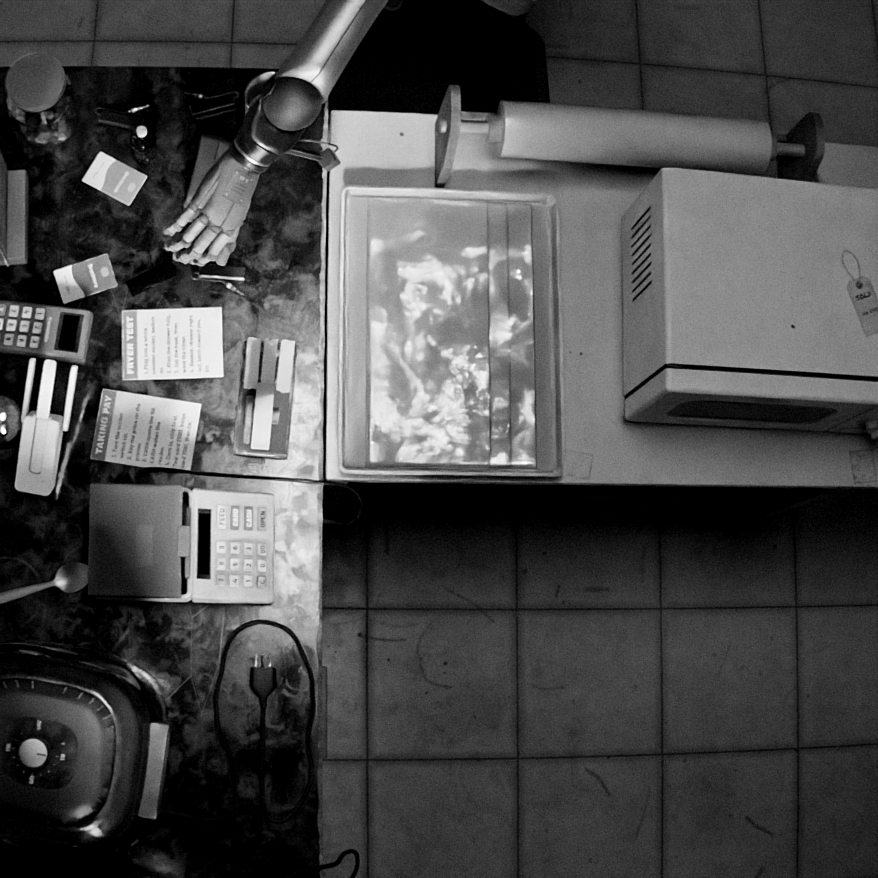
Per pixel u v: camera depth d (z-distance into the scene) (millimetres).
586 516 3229
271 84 1874
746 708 3207
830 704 3234
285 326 2202
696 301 2171
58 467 2123
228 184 1921
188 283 2193
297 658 2124
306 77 1864
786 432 2434
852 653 3260
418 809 3077
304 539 2154
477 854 3078
